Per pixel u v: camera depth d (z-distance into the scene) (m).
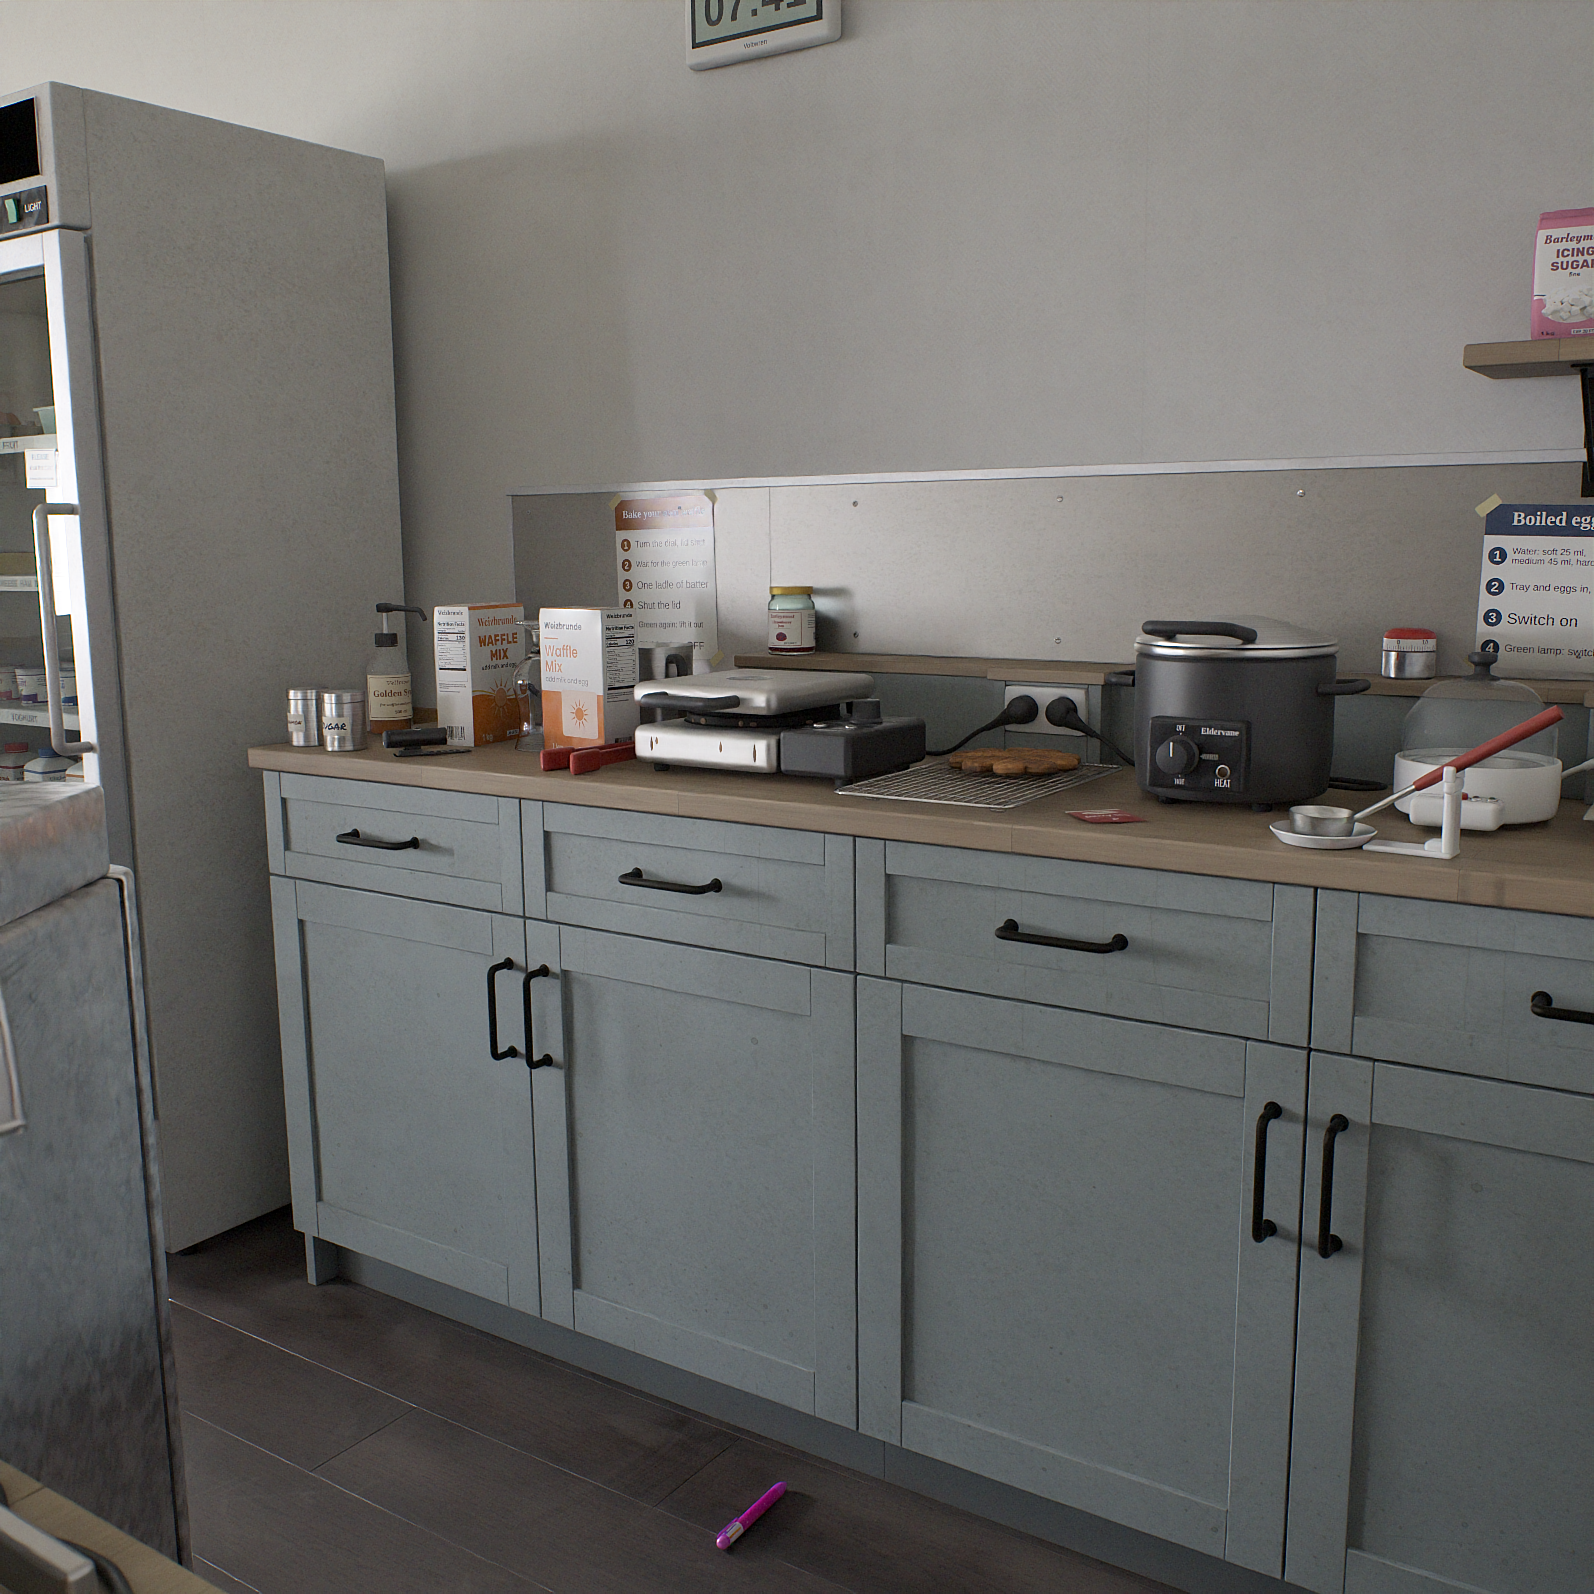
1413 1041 1.509
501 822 2.159
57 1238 1.437
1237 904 1.589
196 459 2.551
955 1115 1.821
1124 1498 1.756
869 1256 1.909
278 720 2.727
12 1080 0.543
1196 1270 1.677
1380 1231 1.560
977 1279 1.835
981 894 1.762
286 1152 2.813
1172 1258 1.691
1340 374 2.001
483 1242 2.311
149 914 2.545
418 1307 2.504
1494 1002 1.469
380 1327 2.441
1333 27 1.947
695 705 1.981
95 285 2.384
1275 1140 1.600
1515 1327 1.498
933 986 1.815
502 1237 2.286
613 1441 2.124
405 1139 2.378
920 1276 1.880
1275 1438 1.644
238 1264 2.658
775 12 2.351
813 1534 1.919
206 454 2.566
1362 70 1.936
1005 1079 1.777
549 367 2.737
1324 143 1.973
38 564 2.367
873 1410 1.937
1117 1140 1.709
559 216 2.679
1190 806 1.805
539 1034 2.174
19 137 2.349
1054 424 2.229
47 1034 1.424
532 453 2.786
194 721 2.587
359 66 2.896
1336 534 2.028
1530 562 1.902
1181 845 1.599
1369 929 1.518
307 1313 2.487
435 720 3.002
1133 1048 1.675
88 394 2.386
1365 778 1.951
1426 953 1.498
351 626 2.845
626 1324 2.158
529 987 2.121
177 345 2.505
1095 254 2.161
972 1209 1.826
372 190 2.804
